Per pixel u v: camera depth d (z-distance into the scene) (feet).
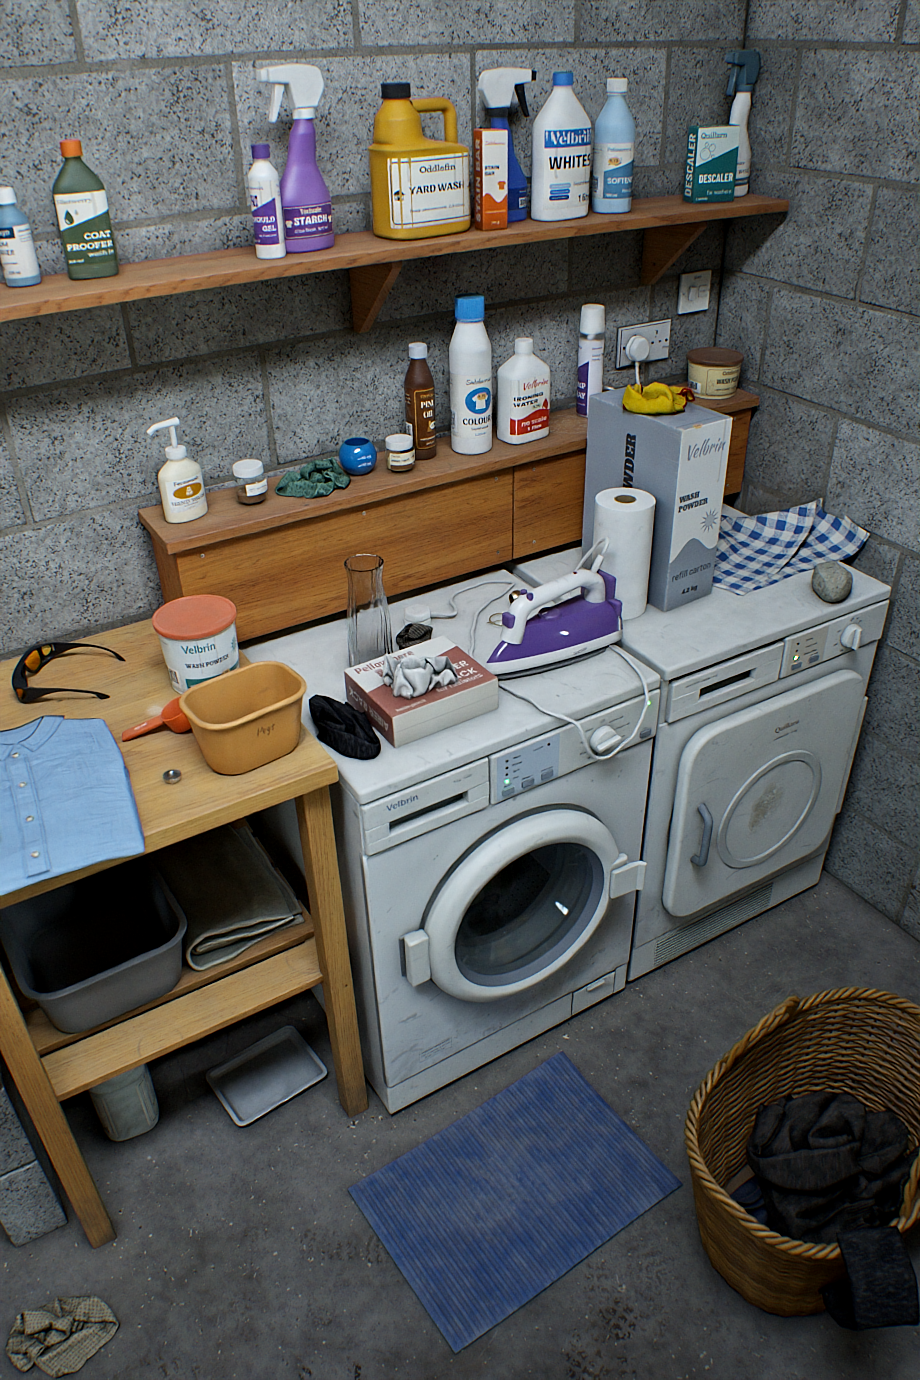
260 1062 6.962
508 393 6.417
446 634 6.277
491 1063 6.939
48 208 4.898
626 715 5.834
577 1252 5.814
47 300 4.548
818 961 7.607
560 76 5.569
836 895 8.174
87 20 4.594
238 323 5.676
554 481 6.777
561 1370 5.285
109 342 5.359
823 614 6.423
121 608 6.121
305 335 5.927
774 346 7.157
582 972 6.943
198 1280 5.723
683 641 6.149
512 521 6.770
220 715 5.060
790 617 6.365
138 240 5.188
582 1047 7.030
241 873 6.363
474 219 6.051
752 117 6.675
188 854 6.497
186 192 5.203
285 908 6.217
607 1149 6.360
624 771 6.110
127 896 6.467
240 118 5.164
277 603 6.084
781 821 7.177
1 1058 5.756
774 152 6.620
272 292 5.694
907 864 7.593
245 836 6.899
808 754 6.910
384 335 6.187
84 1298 5.613
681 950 7.569
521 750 5.493
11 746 4.979
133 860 6.335
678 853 6.697
